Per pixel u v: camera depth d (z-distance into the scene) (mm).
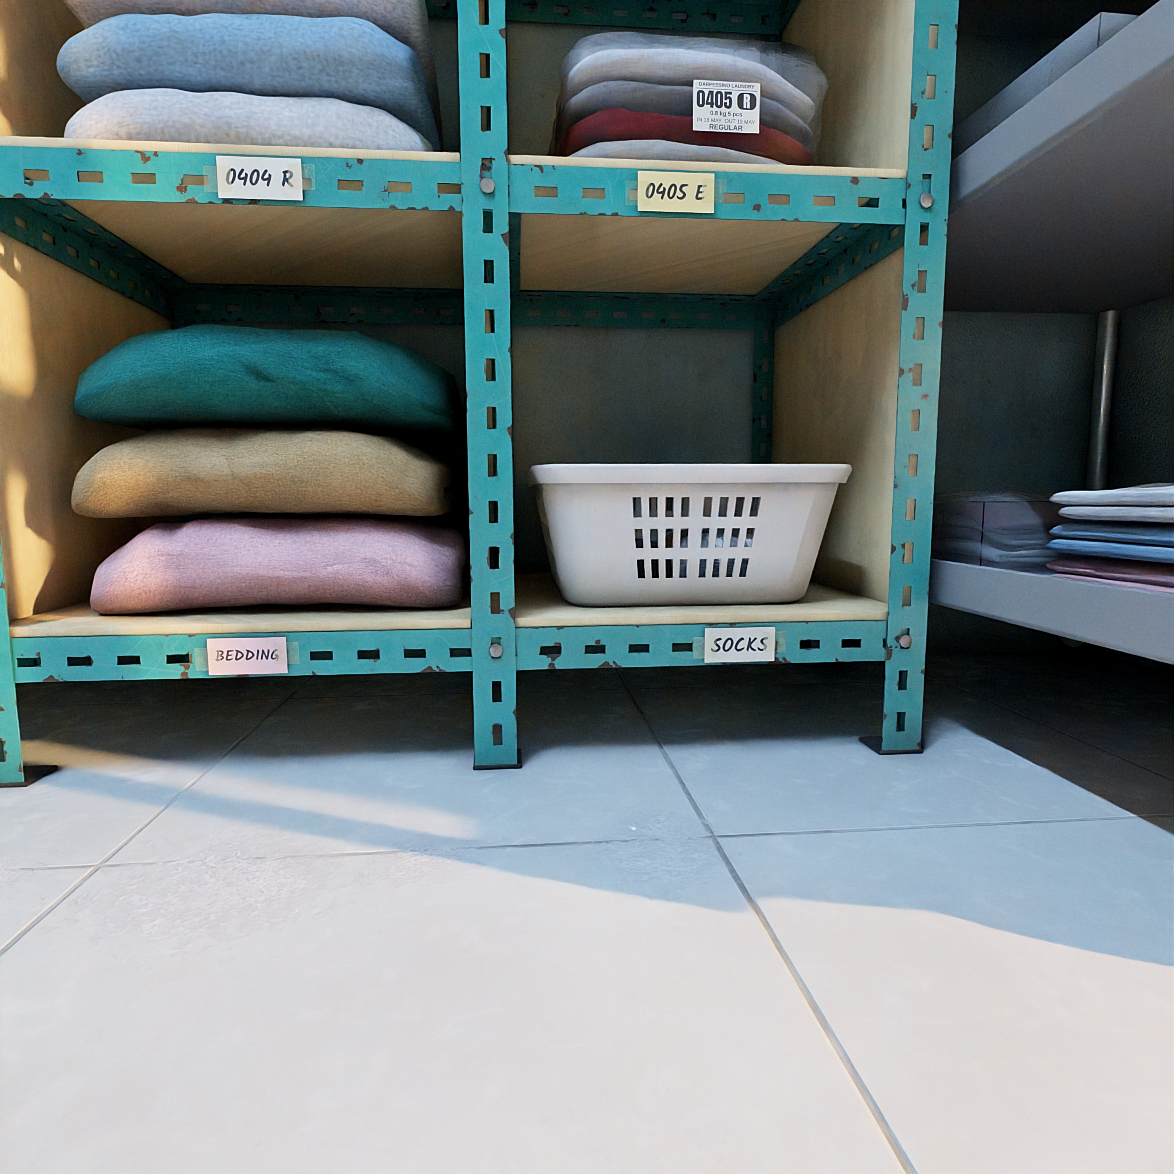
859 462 768
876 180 615
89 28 586
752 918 413
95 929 405
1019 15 938
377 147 619
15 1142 271
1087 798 574
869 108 735
